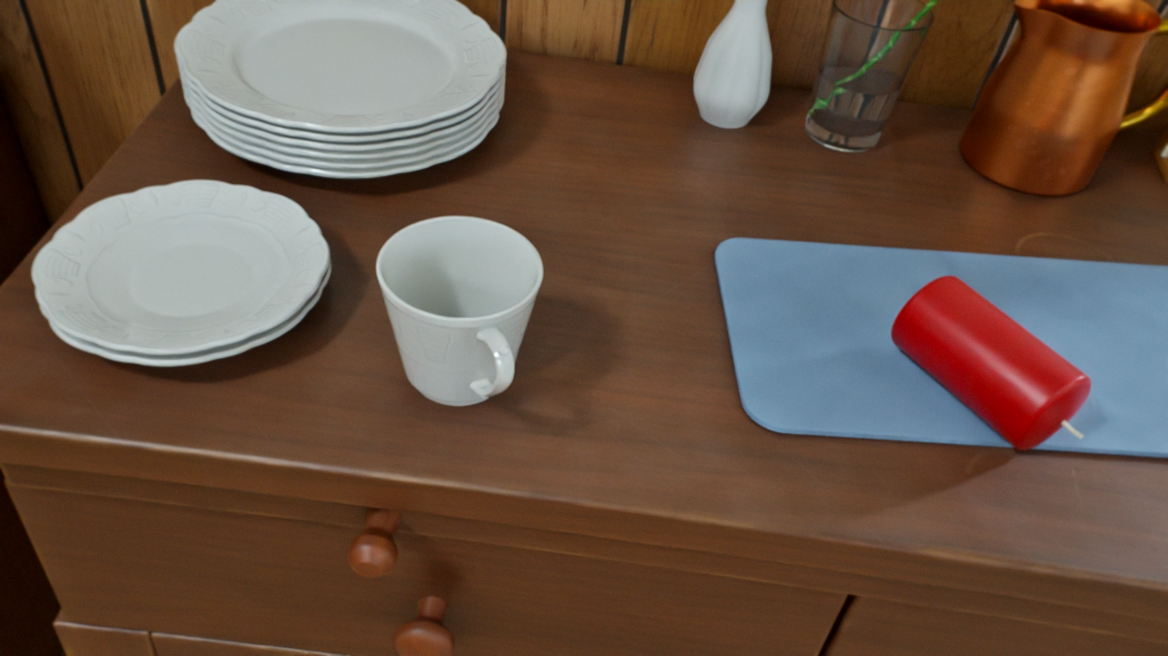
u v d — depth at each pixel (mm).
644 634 566
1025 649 540
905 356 563
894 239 656
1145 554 482
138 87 863
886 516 481
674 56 799
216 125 608
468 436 489
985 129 712
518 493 468
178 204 563
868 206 682
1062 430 533
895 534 473
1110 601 480
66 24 829
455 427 492
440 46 704
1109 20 699
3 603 992
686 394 527
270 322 492
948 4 754
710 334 566
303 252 543
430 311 521
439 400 501
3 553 977
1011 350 502
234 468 470
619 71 790
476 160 673
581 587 540
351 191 631
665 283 596
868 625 539
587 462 485
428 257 504
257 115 588
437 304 522
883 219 672
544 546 508
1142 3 680
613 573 529
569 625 567
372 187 636
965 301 525
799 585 511
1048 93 671
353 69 668
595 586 538
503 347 437
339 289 560
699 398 526
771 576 508
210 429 476
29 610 1041
